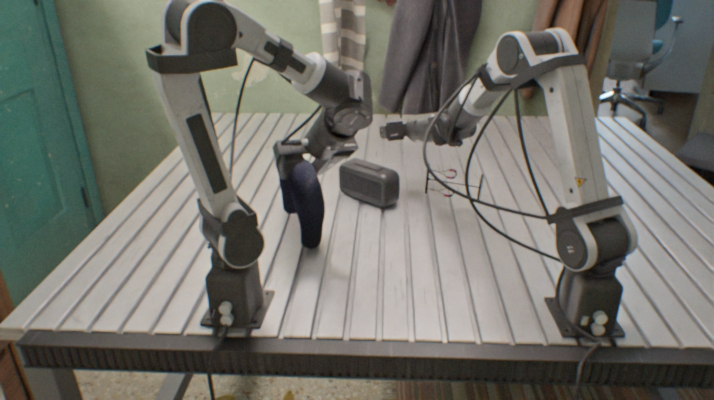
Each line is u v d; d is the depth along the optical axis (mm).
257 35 657
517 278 889
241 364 754
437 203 1137
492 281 902
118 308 818
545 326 780
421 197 1163
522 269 912
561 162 746
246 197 1164
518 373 736
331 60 1912
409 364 737
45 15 1982
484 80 862
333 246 981
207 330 773
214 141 677
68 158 2164
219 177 699
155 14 2020
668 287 878
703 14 4073
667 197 1161
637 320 791
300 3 1967
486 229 1036
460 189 1199
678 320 790
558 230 749
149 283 879
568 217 723
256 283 791
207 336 766
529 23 1941
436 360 731
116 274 900
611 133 1536
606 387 1634
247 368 753
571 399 1591
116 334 769
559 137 740
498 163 1346
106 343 752
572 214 717
